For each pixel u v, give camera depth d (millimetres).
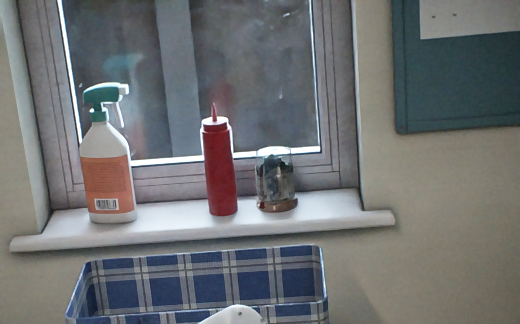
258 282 1839
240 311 1247
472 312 2032
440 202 1954
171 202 2093
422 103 1876
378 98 1889
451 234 1976
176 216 2022
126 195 1995
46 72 2026
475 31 1825
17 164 1968
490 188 1940
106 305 1870
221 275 1838
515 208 1951
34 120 2047
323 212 1969
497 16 1814
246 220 1970
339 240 1992
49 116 2057
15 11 1967
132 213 2012
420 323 2046
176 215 2027
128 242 1977
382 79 1876
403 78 1858
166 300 1861
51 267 2042
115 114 1951
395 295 2027
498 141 1907
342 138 2044
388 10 1832
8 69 1903
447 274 2006
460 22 1820
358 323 2053
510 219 1960
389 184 1946
